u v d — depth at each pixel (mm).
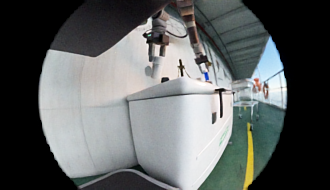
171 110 230
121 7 96
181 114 211
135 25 158
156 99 285
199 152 235
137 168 526
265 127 635
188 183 201
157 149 293
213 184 285
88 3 58
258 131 642
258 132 622
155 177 327
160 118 270
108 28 143
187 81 190
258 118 1032
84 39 143
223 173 341
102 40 179
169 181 238
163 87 235
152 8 114
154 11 123
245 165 311
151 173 359
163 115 258
